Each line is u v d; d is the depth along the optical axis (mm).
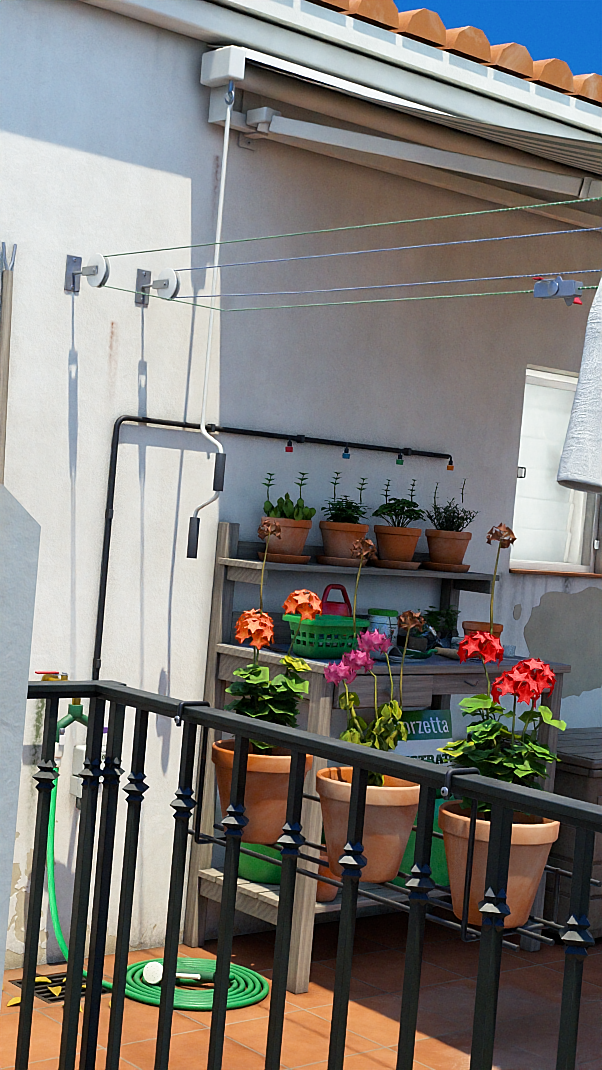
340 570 4500
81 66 4071
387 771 2047
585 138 5219
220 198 4205
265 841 2392
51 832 4004
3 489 1492
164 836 4414
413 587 4985
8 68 3936
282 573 4628
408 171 4757
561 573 5410
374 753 2070
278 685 2403
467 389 5082
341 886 2187
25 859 4125
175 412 4338
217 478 4142
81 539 4168
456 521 4872
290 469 4621
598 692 5625
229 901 2291
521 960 4606
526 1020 4057
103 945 2613
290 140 4453
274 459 4579
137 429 4260
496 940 1905
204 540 4433
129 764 4319
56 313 4072
